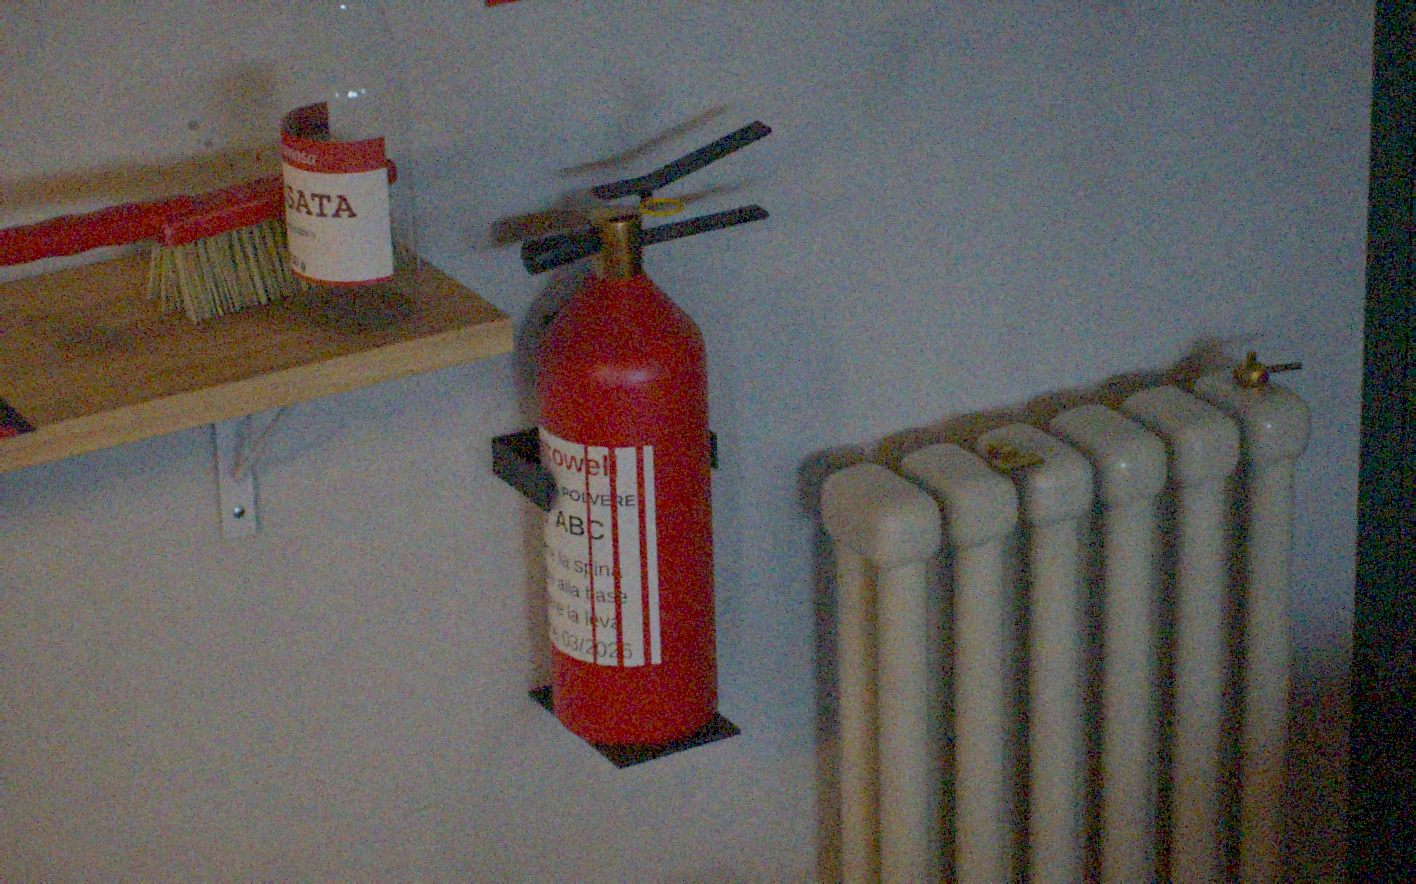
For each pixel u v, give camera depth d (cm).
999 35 279.9
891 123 277.8
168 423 232.6
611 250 260.6
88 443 230.5
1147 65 287.0
